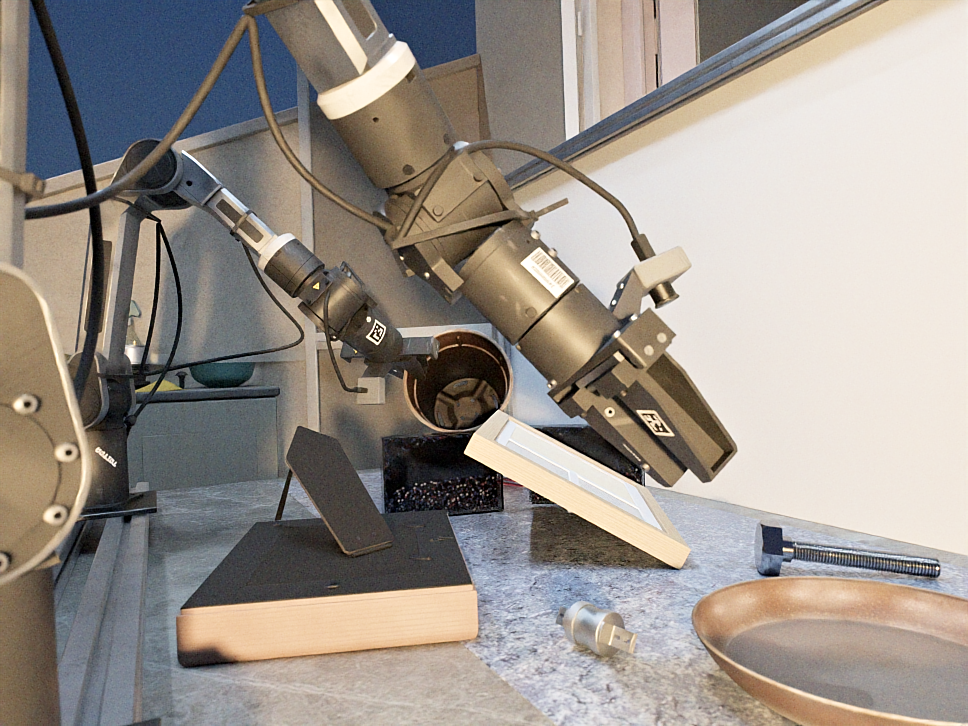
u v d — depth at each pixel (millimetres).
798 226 785
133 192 761
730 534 732
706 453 378
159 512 961
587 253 1166
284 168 2081
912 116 665
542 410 1315
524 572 623
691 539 717
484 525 812
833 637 443
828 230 750
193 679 428
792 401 799
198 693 409
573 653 445
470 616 470
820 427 766
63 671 354
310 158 1994
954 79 629
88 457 204
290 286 799
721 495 903
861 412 721
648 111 970
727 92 875
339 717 375
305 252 806
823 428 763
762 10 2424
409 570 508
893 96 681
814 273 768
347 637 459
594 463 879
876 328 704
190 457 1548
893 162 683
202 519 904
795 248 789
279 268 793
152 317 854
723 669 378
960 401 632
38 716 207
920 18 655
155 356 1898
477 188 385
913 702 358
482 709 379
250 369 1764
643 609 520
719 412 902
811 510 779
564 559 660
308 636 455
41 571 212
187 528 854
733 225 872
